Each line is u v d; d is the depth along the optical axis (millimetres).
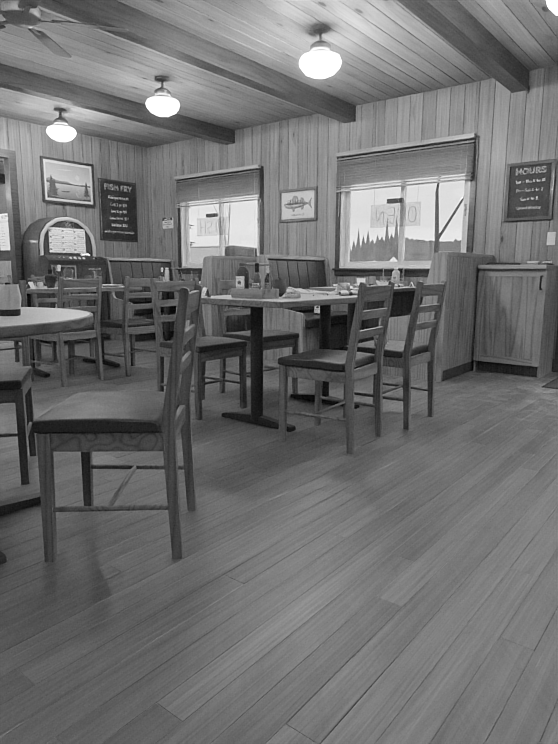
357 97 5918
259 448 2973
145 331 5107
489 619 1518
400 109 5909
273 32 4320
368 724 1164
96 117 6750
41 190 7227
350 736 1134
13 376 2431
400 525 2077
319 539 1966
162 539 1960
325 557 1842
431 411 3628
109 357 6051
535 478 2561
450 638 1438
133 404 1927
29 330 1619
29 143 7043
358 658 1362
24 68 5118
